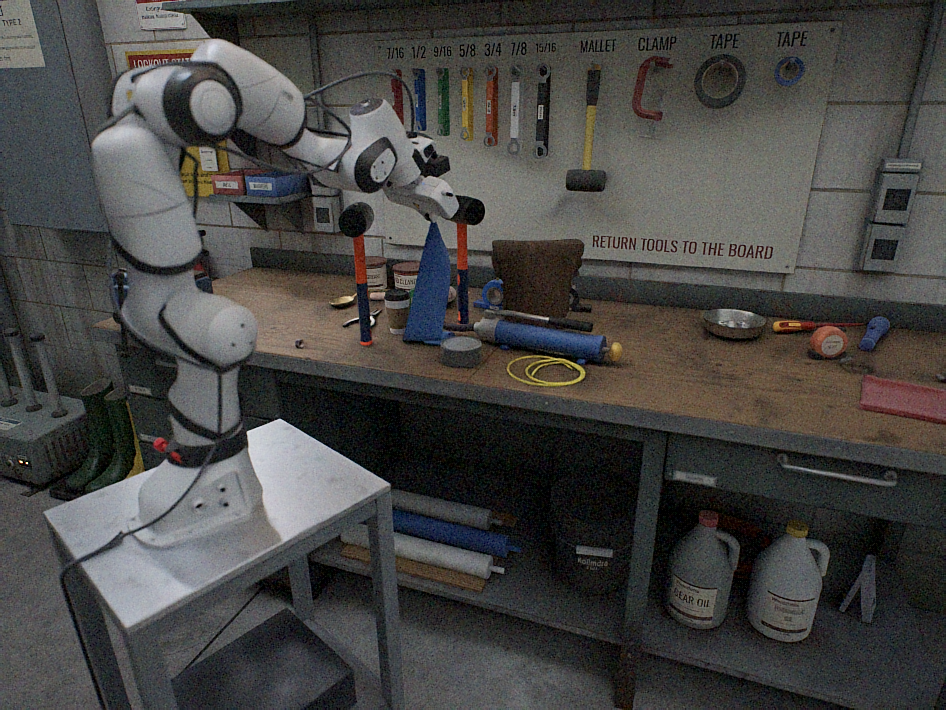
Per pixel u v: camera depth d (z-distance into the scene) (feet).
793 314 5.570
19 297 9.318
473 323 5.537
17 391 9.237
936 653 5.729
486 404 4.587
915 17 4.605
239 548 3.304
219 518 3.492
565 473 7.090
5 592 6.538
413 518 6.243
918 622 6.068
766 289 5.641
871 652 4.947
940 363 4.629
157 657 2.973
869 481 3.687
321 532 3.545
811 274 5.468
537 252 5.100
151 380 5.753
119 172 2.761
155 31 6.878
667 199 5.614
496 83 5.768
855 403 4.040
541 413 4.452
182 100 2.705
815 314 5.506
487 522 6.311
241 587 3.234
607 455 6.819
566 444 6.949
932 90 4.723
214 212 7.489
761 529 6.363
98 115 7.196
